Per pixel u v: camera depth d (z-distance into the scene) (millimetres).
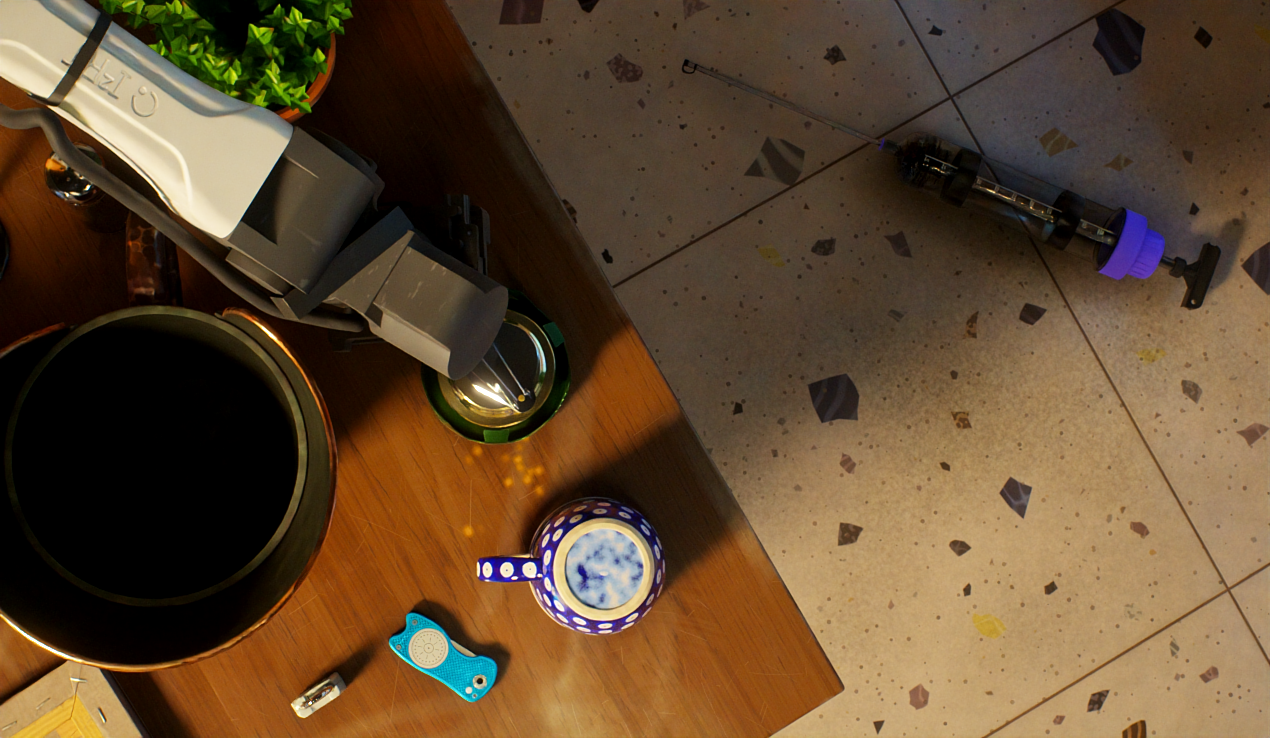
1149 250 2010
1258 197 2089
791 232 2040
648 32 2042
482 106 1268
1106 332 2063
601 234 2022
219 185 931
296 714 1229
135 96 899
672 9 2046
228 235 941
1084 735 2029
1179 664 2044
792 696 1258
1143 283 2071
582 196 2023
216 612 1060
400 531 1243
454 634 1242
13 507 1074
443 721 1237
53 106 888
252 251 947
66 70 879
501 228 1264
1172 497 2056
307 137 950
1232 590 2055
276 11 1074
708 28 2048
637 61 2039
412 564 1243
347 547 1240
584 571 1157
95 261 1239
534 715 1243
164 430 1233
